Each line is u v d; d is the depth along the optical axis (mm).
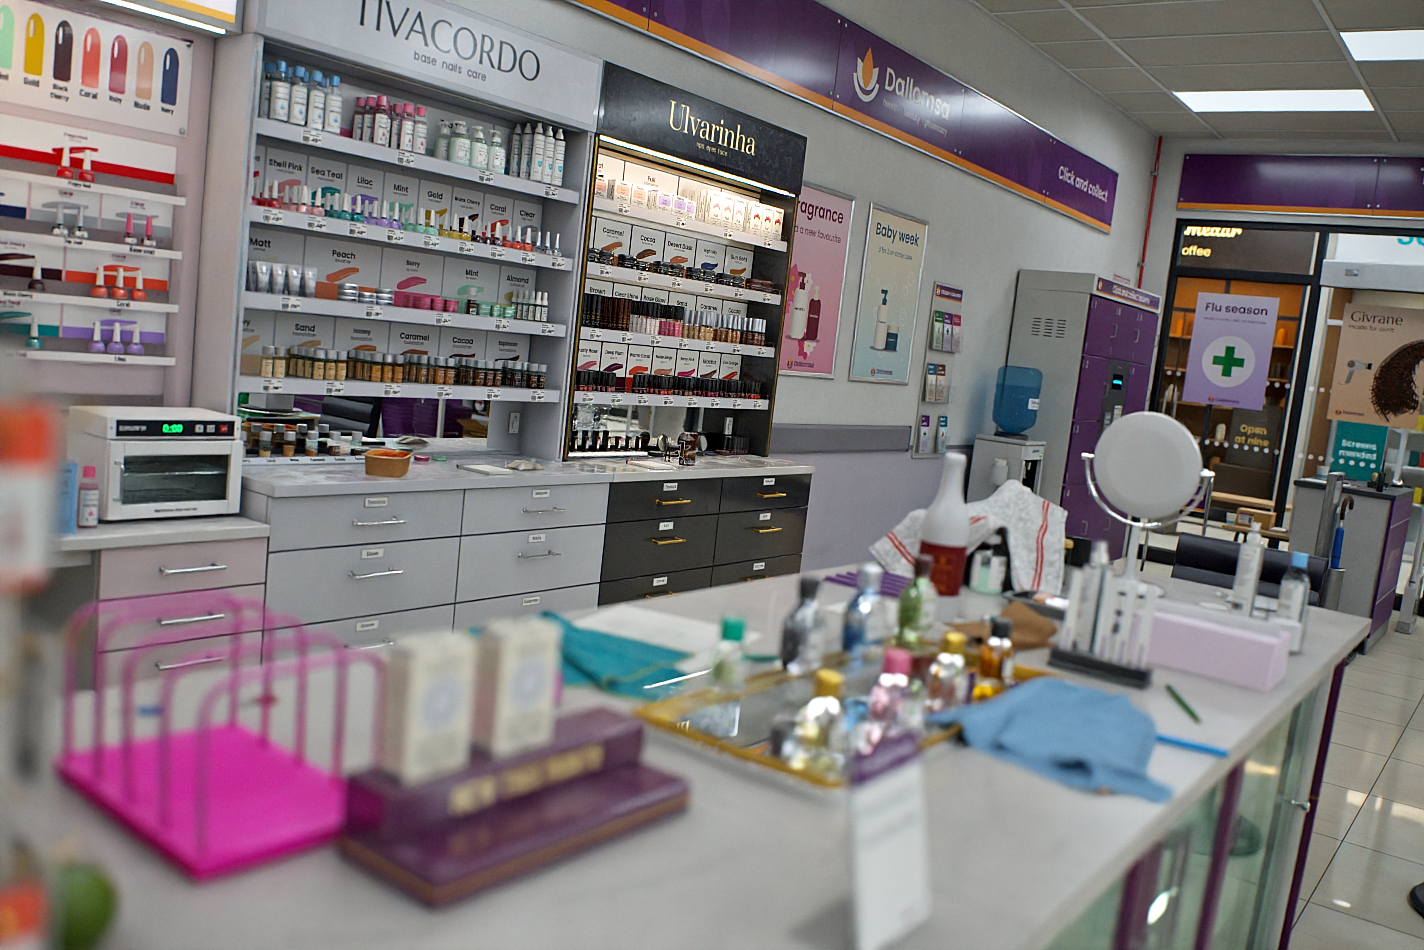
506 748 971
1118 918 1325
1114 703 1518
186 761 1003
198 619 2709
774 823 1068
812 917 894
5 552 493
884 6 5526
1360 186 8181
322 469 3189
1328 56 6329
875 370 6013
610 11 4077
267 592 2888
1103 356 7291
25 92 2612
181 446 2751
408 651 878
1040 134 7145
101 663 933
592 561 3845
